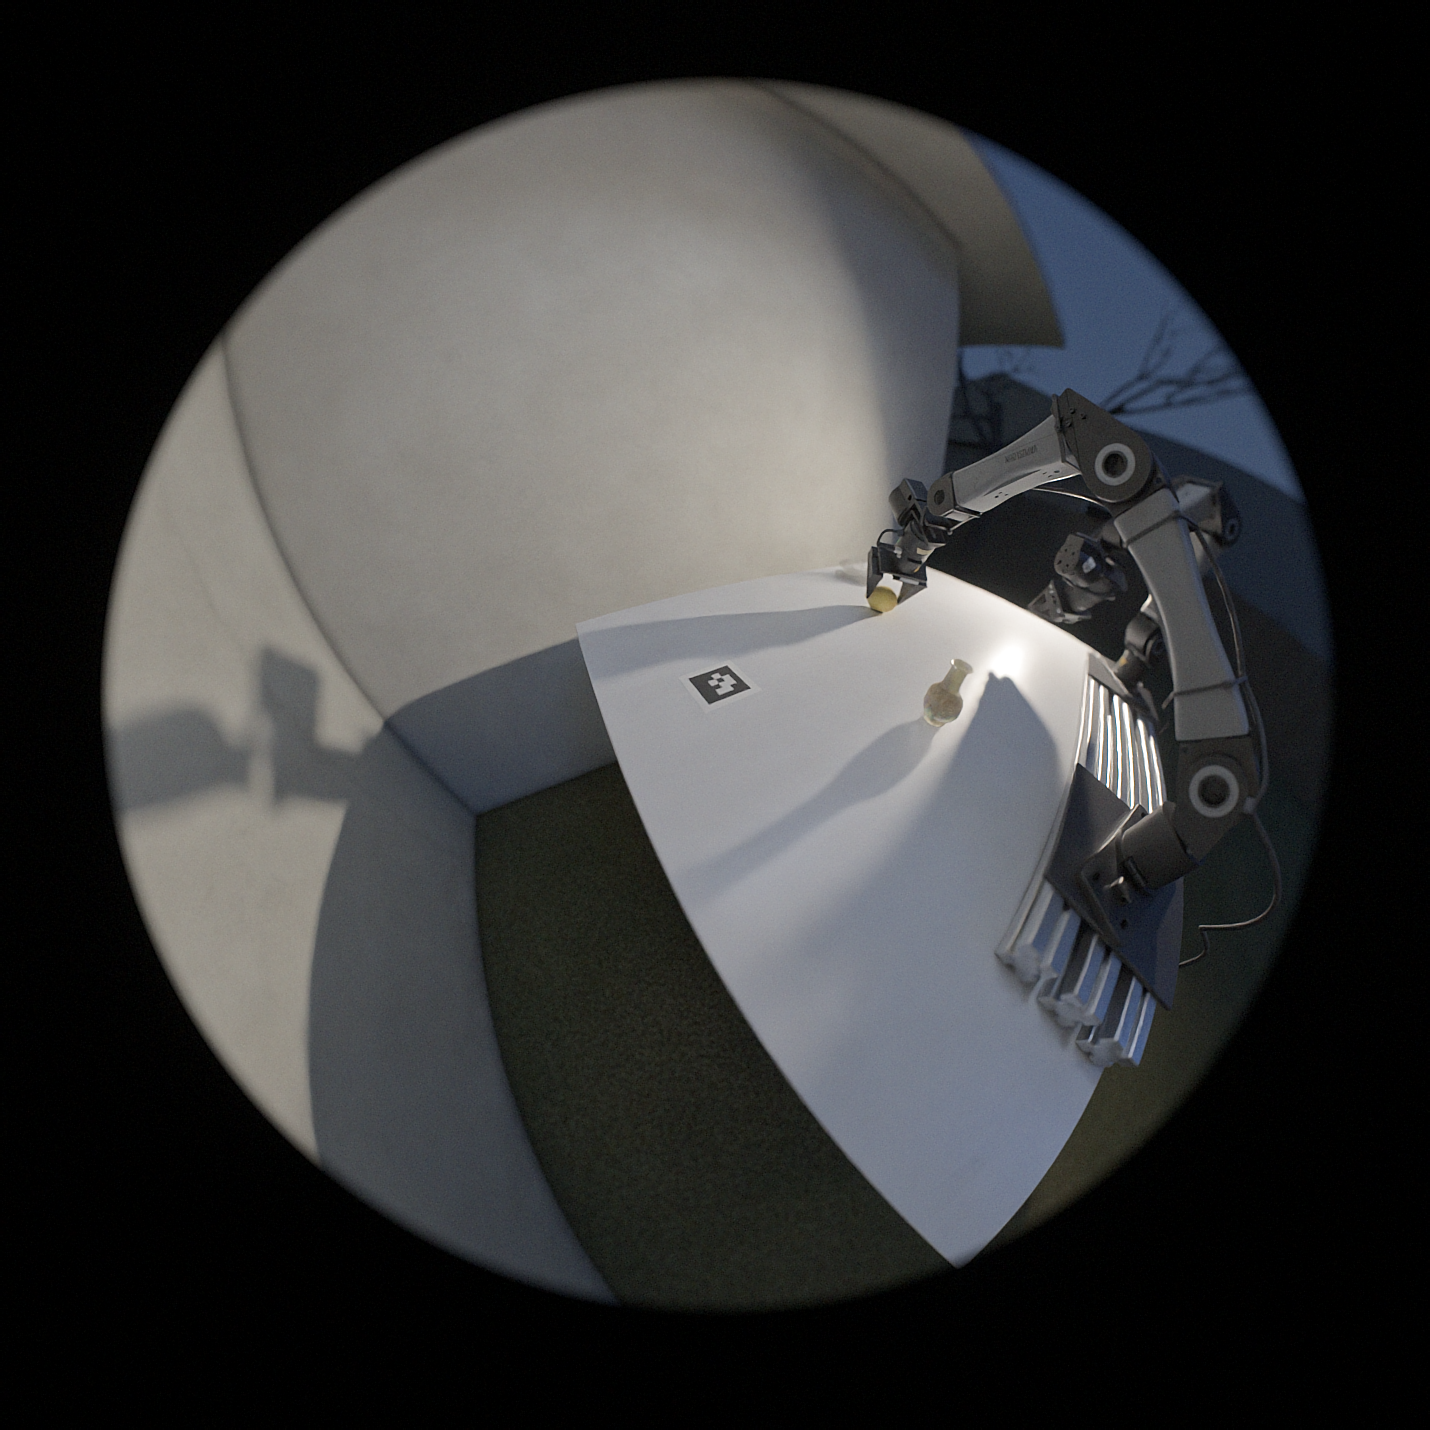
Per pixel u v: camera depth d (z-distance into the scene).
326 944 0.170
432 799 0.724
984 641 0.499
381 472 0.316
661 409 0.560
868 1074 0.089
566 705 0.941
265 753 0.187
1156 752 0.181
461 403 0.336
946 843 0.209
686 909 0.189
